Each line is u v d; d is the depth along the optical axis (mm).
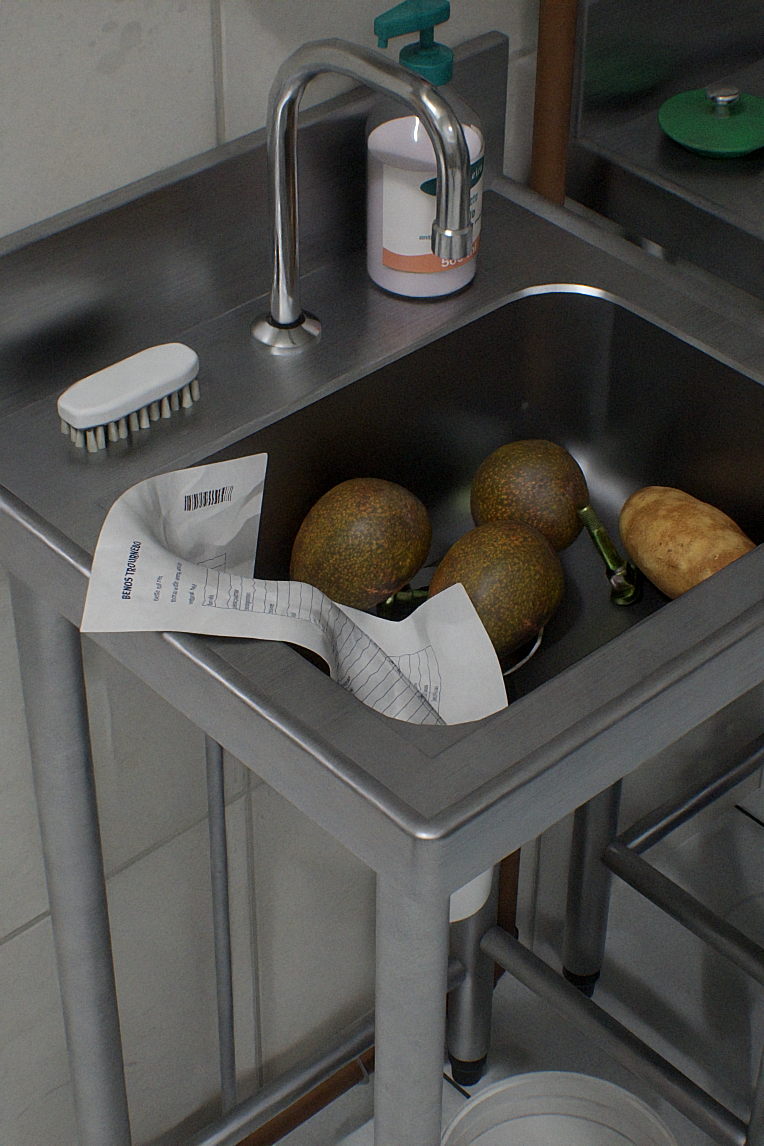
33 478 1273
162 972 1742
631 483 1464
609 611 1395
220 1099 1893
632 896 2209
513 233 1477
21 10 1208
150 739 1591
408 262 1395
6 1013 1631
